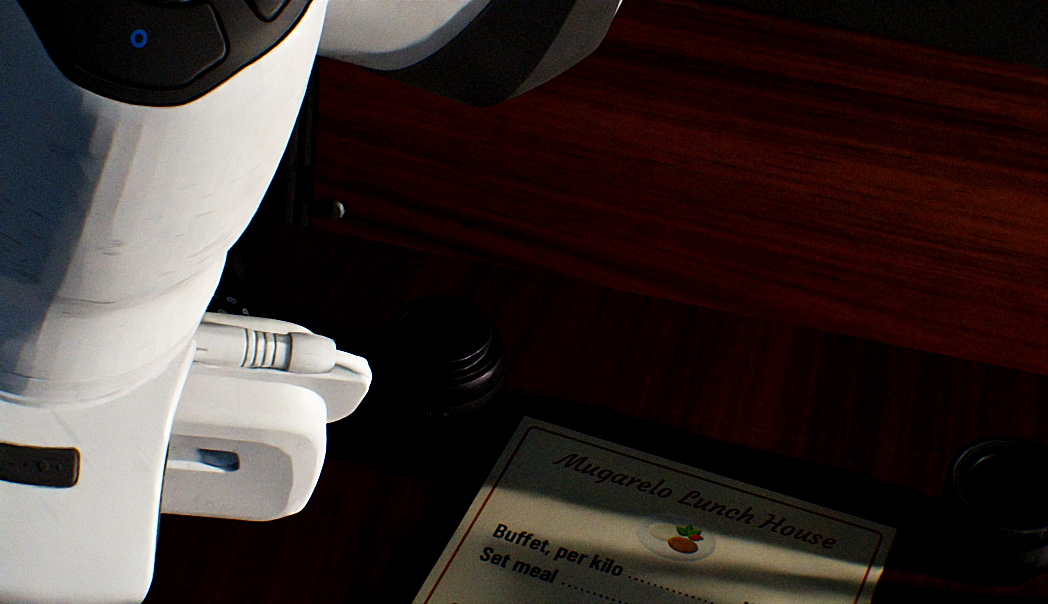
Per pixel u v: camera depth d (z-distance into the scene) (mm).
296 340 626
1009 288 993
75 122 444
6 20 437
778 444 872
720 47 977
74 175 456
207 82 445
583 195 1029
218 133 455
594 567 816
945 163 973
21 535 538
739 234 1017
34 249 480
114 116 443
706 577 815
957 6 2512
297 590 803
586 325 920
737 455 866
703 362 906
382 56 560
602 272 1046
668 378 898
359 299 925
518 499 841
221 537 821
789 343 917
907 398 895
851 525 838
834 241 1006
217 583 803
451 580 808
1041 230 976
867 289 1013
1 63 442
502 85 563
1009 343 1006
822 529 836
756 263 1022
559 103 1011
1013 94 950
